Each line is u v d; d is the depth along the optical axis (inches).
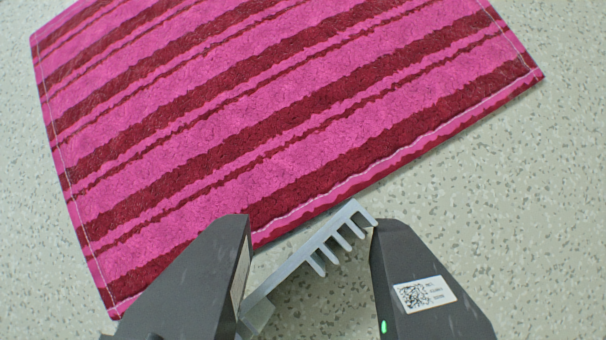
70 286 7.35
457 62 7.82
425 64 7.85
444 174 7.46
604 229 6.93
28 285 7.39
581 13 8.17
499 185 7.33
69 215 7.56
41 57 8.61
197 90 8.01
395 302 4.23
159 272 7.19
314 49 8.06
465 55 7.85
